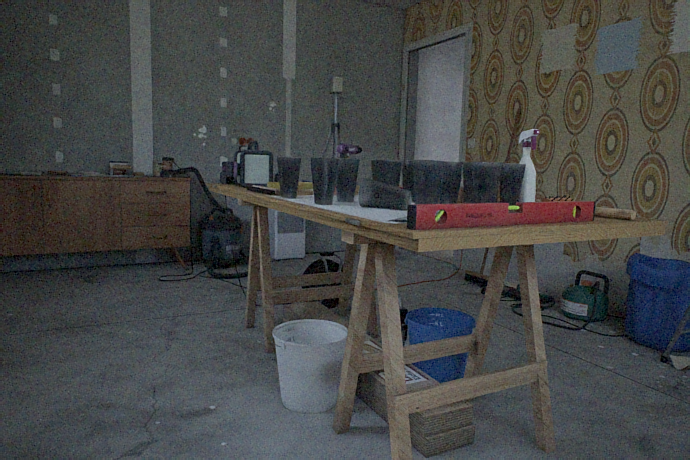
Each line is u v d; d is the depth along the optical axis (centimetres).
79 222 355.7
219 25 421.4
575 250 333.4
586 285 299.2
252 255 252.7
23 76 363.8
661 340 247.9
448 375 198.4
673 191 276.3
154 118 407.5
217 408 180.8
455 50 542.1
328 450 156.5
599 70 313.5
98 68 384.9
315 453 154.7
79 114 383.0
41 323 265.5
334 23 468.1
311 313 253.0
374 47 490.2
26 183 338.2
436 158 548.7
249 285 258.1
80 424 167.4
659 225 137.7
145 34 396.7
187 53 412.7
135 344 239.8
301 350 172.8
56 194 347.0
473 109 416.5
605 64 309.8
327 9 463.2
